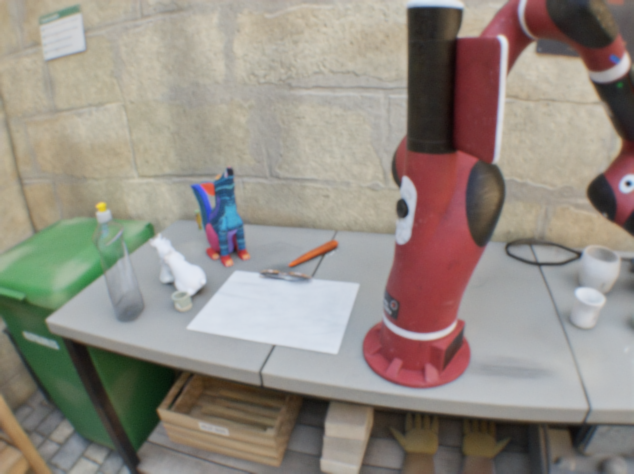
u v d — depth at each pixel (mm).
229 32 1126
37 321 1098
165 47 1193
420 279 637
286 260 1137
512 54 741
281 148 1243
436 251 616
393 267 682
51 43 1283
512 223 1145
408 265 647
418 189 599
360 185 1227
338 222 1297
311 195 1283
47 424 1557
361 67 1076
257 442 1155
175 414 1197
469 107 515
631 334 739
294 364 756
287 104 1178
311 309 914
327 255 1150
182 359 790
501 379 681
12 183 1591
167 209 1457
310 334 832
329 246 1156
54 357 1179
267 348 801
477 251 607
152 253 1213
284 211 1332
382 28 1016
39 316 1078
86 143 1432
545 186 1074
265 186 1313
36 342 1170
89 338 862
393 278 681
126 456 1134
